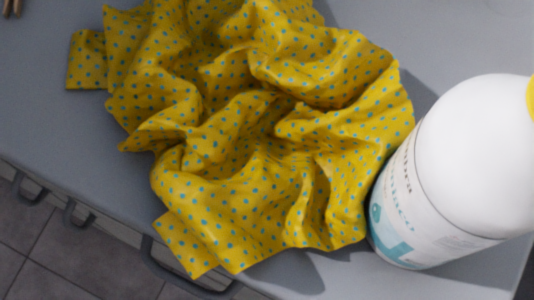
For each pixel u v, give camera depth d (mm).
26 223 1387
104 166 458
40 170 457
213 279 831
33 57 486
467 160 252
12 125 467
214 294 528
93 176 456
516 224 258
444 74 486
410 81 483
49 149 462
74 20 496
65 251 1369
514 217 255
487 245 299
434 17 502
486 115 243
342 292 432
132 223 448
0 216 1391
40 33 493
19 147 462
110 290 1344
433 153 269
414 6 505
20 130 466
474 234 280
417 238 337
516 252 442
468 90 266
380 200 371
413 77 484
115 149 462
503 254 441
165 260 1079
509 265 439
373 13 502
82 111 472
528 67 489
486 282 435
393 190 337
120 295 1341
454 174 259
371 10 503
